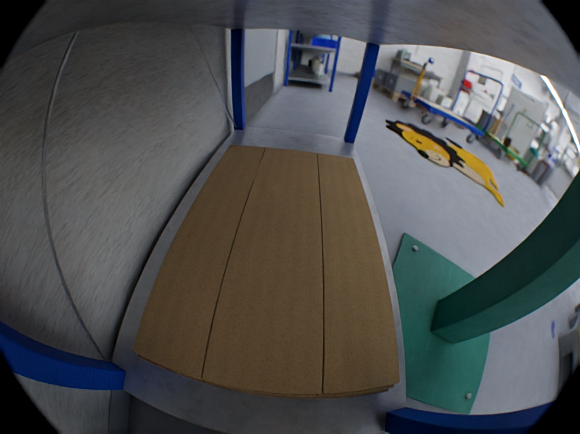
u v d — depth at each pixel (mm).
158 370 172
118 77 168
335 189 447
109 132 192
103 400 96
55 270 107
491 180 1036
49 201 103
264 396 179
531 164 1678
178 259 282
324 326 236
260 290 266
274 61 1304
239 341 210
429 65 3733
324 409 168
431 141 1277
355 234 358
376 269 306
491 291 212
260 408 165
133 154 261
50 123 81
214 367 179
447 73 3716
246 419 149
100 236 202
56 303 96
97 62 115
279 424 149
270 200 400
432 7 72
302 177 467
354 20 215
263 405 169
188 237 314
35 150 68
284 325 233
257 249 316
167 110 327
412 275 447
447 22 85
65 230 132
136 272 292
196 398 158
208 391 171
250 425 143
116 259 238
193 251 297
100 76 133
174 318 214
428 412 109
